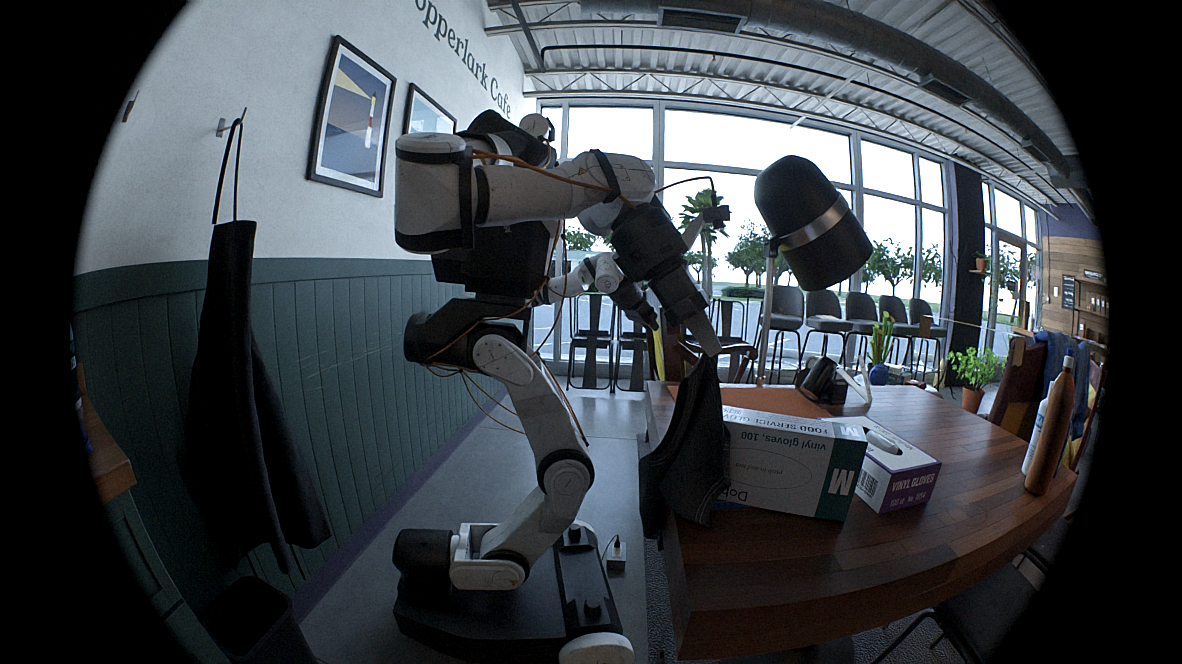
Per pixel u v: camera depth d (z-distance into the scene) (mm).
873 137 3374
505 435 2501
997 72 1223
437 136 380
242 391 603
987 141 2390
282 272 885
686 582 363
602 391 3557
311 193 971
